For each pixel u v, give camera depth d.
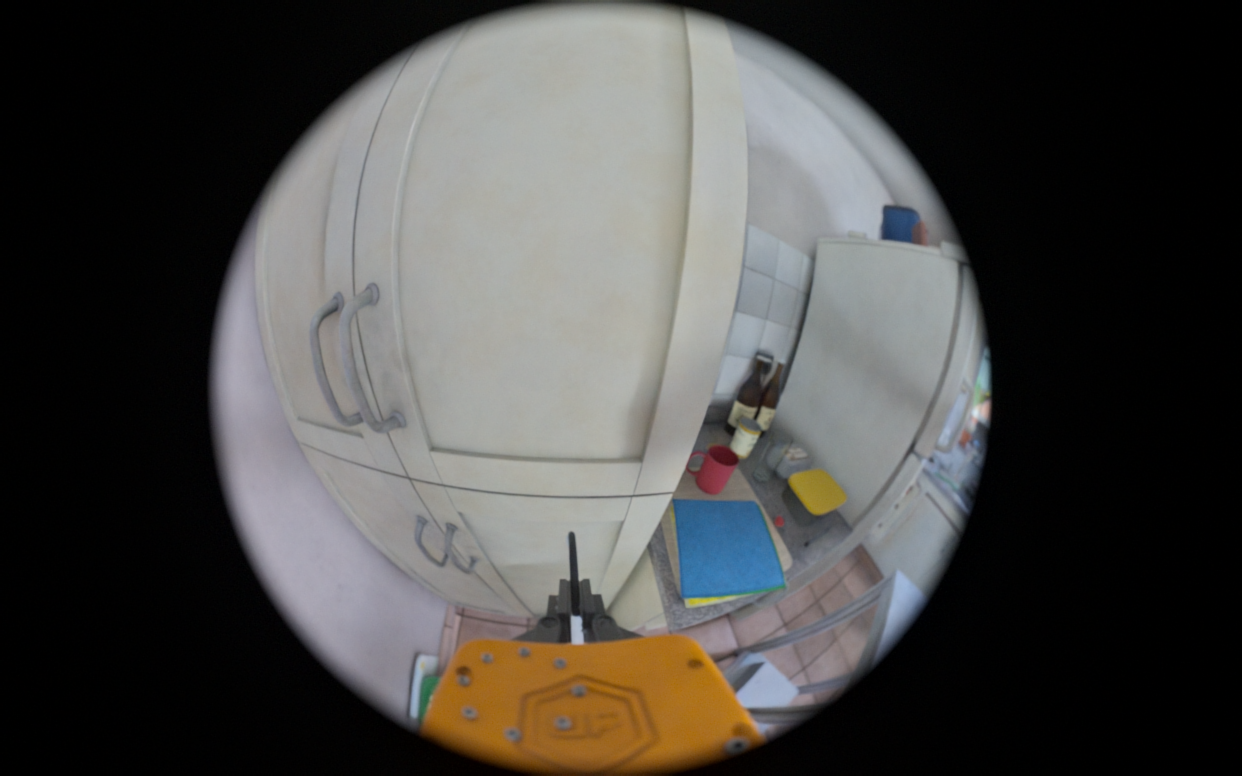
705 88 0.067
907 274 0.167
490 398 0.188
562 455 0.223
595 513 0.263
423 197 0.105
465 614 0.624
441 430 0.198
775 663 0.340
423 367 0.168
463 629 0.549
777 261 0.551
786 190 0.428
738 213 0.128
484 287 0.148
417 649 0.279
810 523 0.353
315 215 0.067
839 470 0.420
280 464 0.125
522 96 0.074
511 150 0.101
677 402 0.199
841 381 0.448
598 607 0.097
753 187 0.438
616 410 0.206
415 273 0.132
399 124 0.054
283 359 0.119
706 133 0.094
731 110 0.077
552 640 0.063
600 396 0.198
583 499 0.247
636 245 0.146
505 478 0.222
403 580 0.405
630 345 0.180
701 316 0.166
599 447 0.223
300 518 0.140
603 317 0.168
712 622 0.672
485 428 0.201
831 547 0.273
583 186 0.122
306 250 0.080
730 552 0.322
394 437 0.187
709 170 0.111
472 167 0.102
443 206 0.113
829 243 0.407
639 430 0.219
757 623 0.597
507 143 0.097
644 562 0.384
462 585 0.437
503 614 0.623
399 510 0.260
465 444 0.208
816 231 0.490
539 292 0.155
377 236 0.103
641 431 0.219
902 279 0.188
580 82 0.072
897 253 0.177
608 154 0.111
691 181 0.117
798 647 0.363
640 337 0.178
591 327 0.171
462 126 0.080
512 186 0.116
